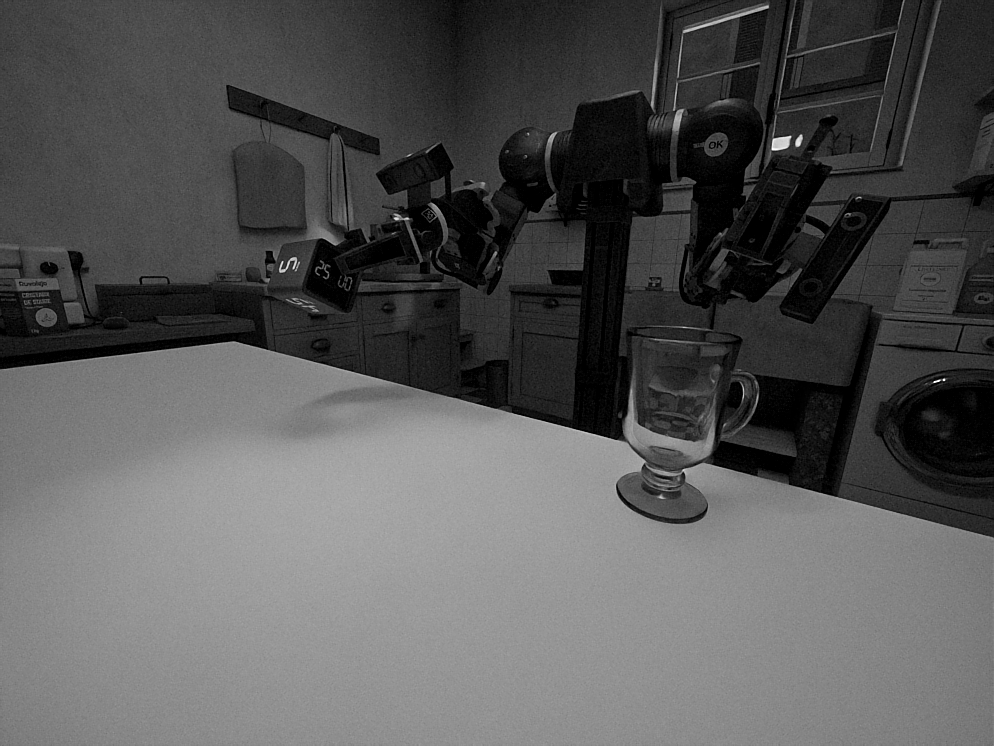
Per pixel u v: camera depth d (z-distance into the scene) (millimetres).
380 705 165
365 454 387
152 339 1343
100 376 634
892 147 1928
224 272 1857
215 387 589
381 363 2201
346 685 172
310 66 2164
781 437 1960
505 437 434
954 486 1456
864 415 1590
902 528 290
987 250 1571
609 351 673
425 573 237
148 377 634
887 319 1504
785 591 229
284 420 468
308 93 2176
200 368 696
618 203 621
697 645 194
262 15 1940
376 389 597
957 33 1667
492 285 719
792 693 173
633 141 567
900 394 1500
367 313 2064
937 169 1766
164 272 1769
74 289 1326
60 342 1166
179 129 1740
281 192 2073
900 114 1894
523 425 469
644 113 559
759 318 1719
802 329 1641
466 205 500
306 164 2224
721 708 166
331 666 180
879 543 273
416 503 308
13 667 177
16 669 176
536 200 735
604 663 184
